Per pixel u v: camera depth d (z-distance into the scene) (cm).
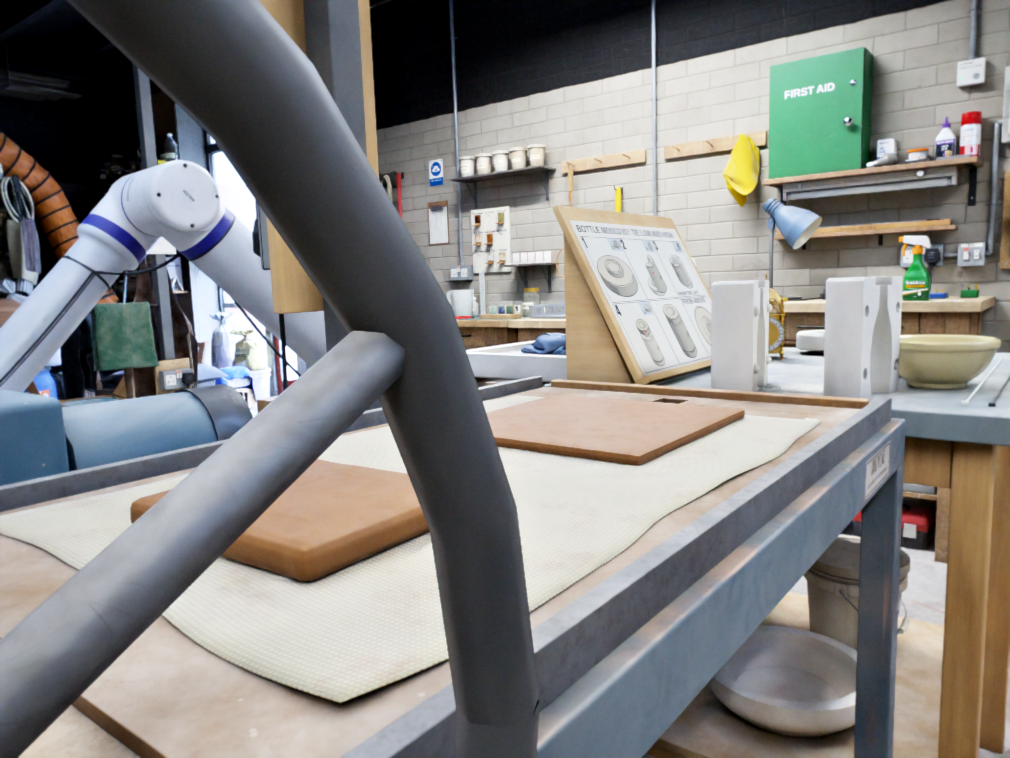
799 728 121.1
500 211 412.9
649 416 84.5
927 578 246.3
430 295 14.9
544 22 381.9
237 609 39.3
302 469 13.2
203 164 626.0
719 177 336.0
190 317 630.3
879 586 91.4
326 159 12.7
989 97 271.0
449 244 440.7
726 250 338.2
